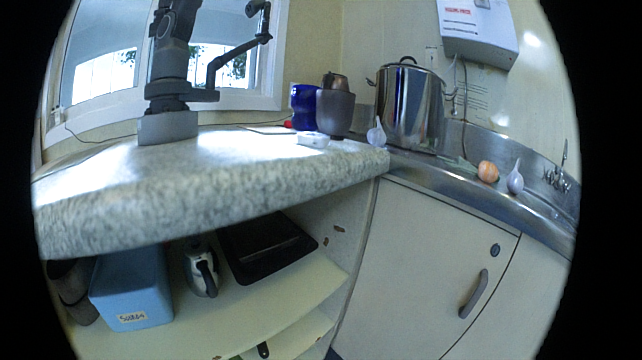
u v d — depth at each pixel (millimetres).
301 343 420
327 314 520
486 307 147
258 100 745
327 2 845
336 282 395
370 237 410
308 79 923
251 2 438
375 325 402
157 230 87
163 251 309
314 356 581
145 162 122
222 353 196
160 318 183
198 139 262
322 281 397
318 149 234
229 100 654
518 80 216
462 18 295
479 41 274
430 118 434
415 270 310
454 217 238
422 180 277
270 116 829
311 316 519
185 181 105
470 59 413
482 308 158
